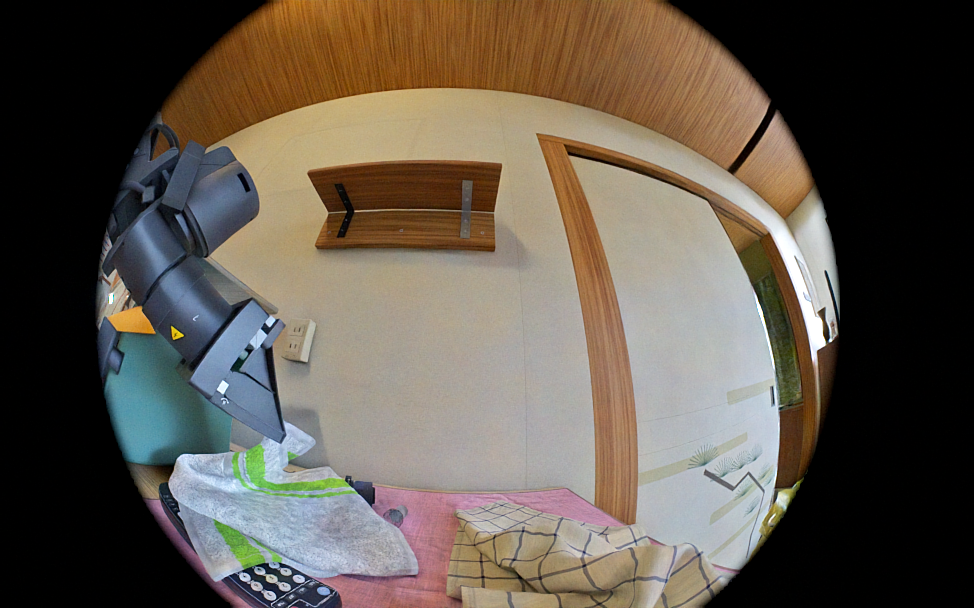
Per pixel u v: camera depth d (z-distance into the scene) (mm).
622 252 604
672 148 943
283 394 388
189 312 92
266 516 113
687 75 578
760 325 543
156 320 72
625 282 563
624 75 757
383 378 414
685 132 934
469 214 548
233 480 137
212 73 423
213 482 114
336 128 787
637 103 889
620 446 376
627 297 546
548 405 407
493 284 499
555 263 529
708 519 308
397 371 421
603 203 684
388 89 968
